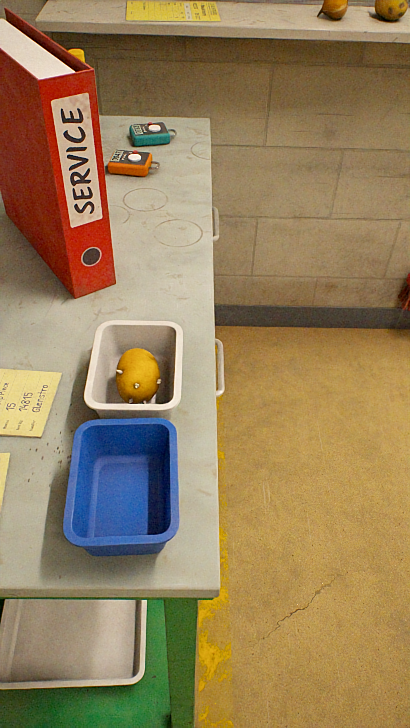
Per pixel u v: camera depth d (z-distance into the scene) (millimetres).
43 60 726
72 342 818
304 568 1503
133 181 1133
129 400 706
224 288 2017
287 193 1761
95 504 639
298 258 1930
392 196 1771
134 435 663
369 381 1968
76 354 802
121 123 1311
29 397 740
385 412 1875
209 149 1236
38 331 831
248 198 1771
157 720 1079
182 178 1147
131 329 771
